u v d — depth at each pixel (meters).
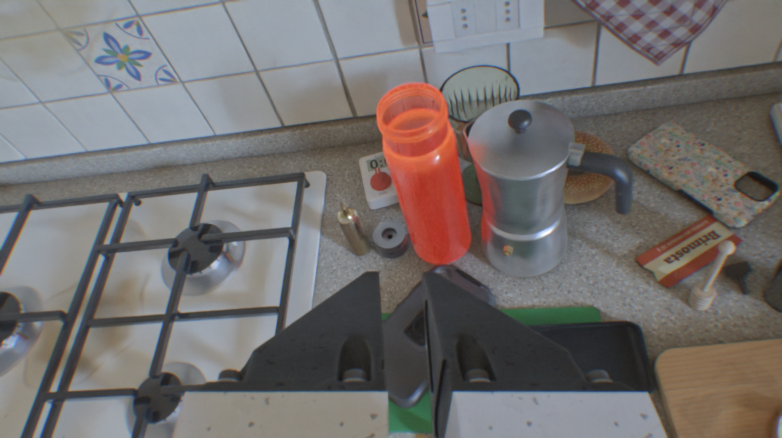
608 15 0.580
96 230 0.827
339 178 0.795
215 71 0.733
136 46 0.705
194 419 0.117
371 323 0.154
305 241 0.740
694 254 0.625
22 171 0.897
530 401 0.123
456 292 0.173
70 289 0.775
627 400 0.125
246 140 0.824
